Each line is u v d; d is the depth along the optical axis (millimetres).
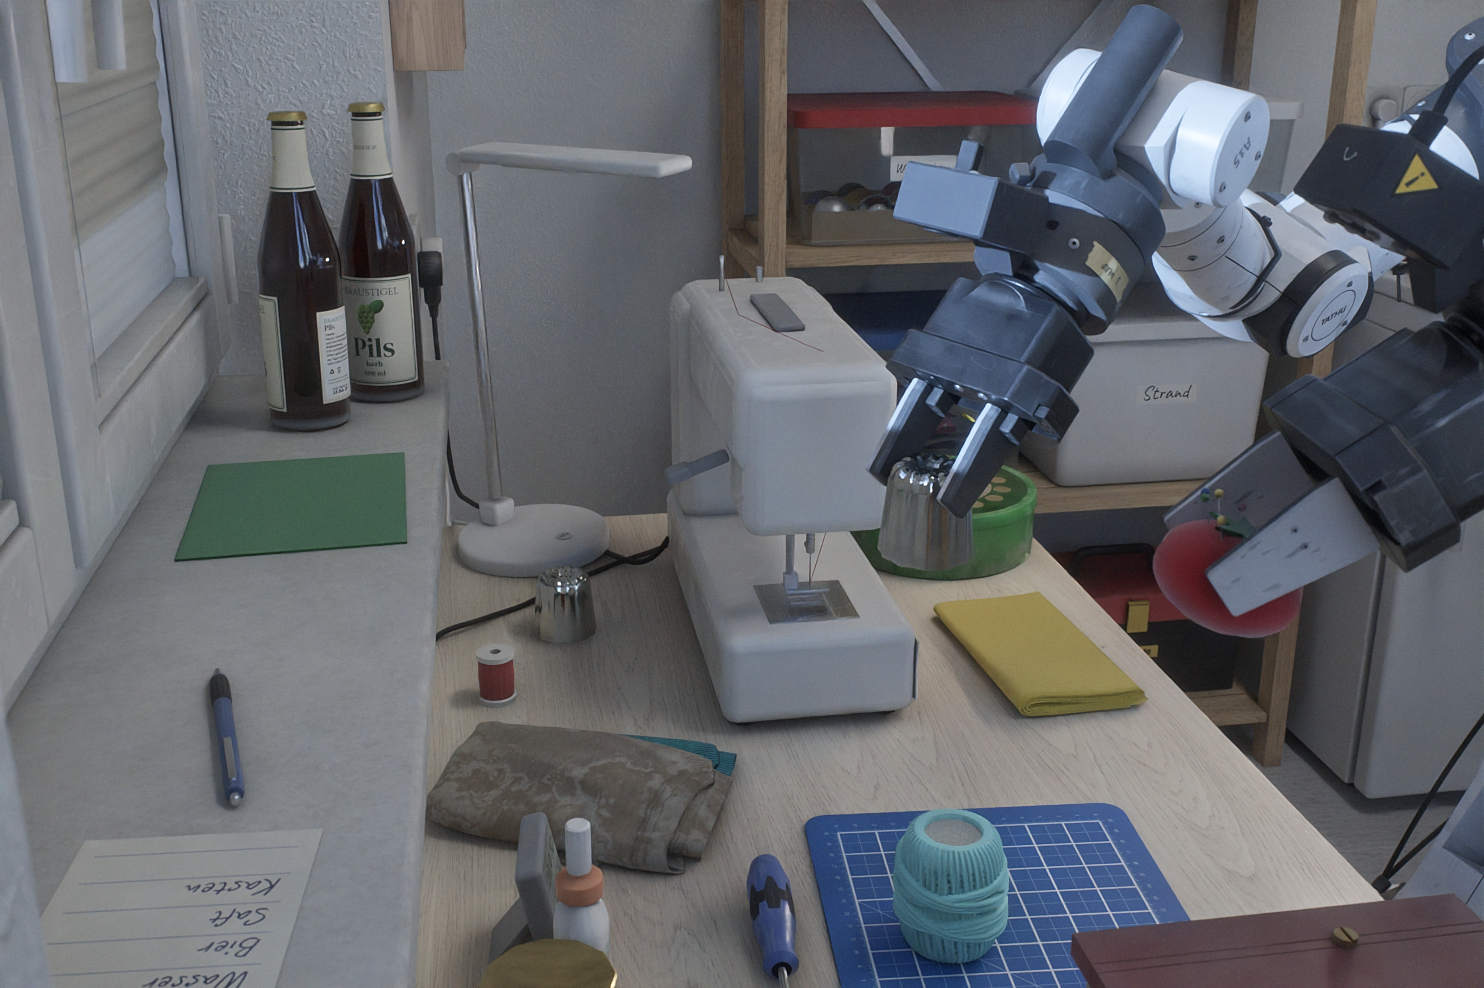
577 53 2418
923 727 1146
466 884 953
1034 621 1295
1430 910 589
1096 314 849
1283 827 1013
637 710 1174
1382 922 582
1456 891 1121
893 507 847
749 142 2506
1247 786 1063
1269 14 2580
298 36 1353
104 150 1062
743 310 1250
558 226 2499
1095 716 1162
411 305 1331
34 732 771
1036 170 859
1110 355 2343
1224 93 838
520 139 2445
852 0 2461
